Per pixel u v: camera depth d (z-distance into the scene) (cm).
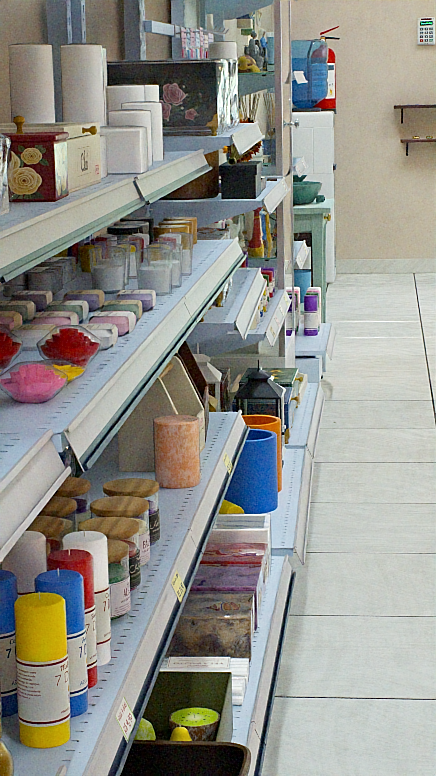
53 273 254.1
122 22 426.4
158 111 291.8
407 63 984.0
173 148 334.9
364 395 627.2
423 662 342.6
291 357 570.1
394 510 461.8
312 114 938.5
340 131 995.1
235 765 211.6
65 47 279.8
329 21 984.1
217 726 242.8
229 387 495.1
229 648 279.5
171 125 339.9
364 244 1006.1
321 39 974.0
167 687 250.5
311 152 942.2
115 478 284.0
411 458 523.3
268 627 298.5
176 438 274.3
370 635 359.7
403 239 1003.2
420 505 466.6
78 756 168.0
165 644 209.2
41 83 270.7
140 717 186.4
